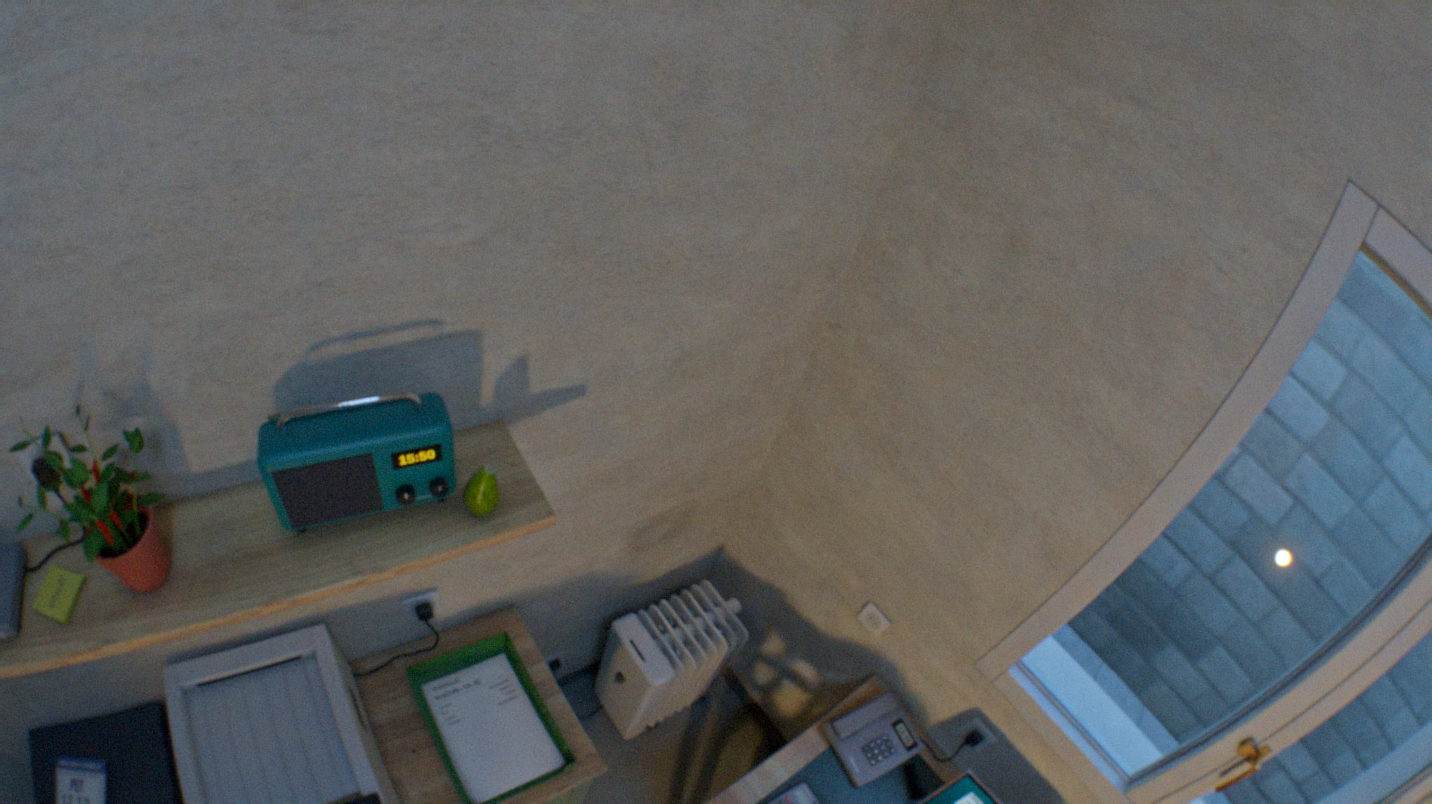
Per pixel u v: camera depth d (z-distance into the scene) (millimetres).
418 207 608
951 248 1015
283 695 787
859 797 1095
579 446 1076
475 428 874
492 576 1180
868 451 1295
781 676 1749
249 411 612
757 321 1160
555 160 679
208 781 599
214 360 542
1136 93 644
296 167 487
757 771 1120
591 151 700
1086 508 873
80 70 264
